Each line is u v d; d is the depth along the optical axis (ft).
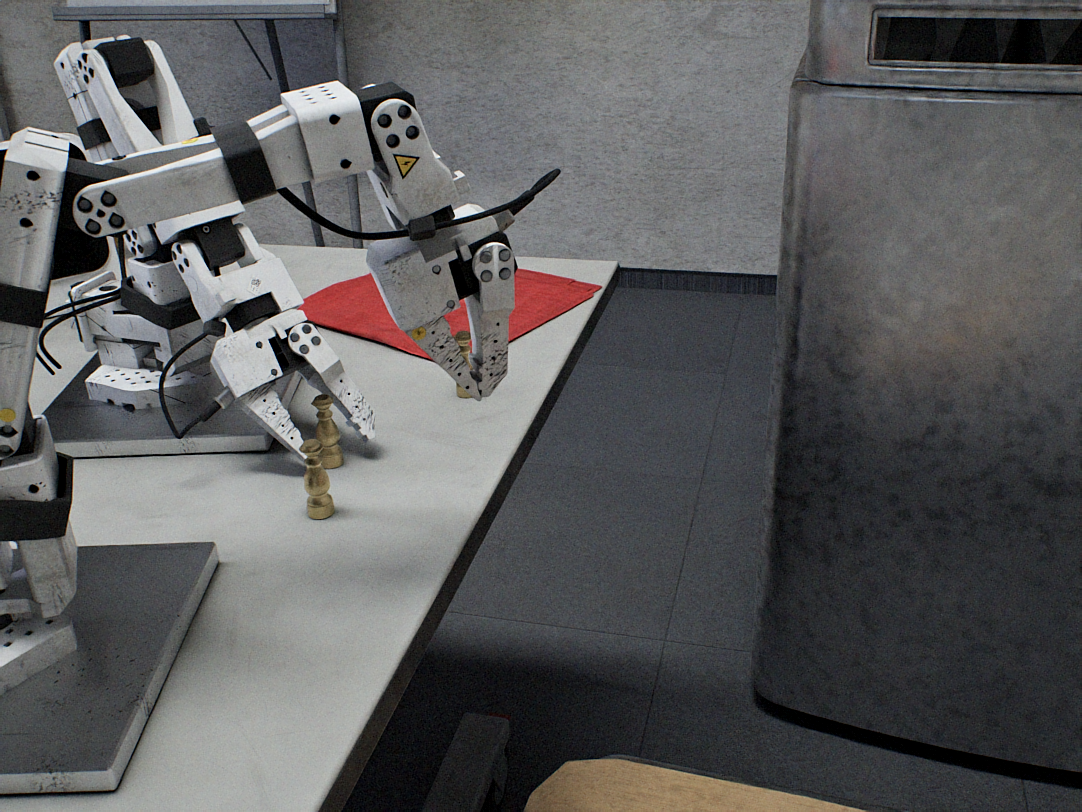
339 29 8.000
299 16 7.751
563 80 9.390
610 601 5.826
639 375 8.369
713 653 5.413
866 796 4.557
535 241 10.143
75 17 8.199
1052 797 4.514
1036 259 3.599
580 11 9.090
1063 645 4.212
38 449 1.646
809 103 3.699
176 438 2.443
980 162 3.529
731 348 8.761
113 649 1.773
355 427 2.406
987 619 4.265
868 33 3.598
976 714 4.481
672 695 5.152
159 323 2.460
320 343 2.326
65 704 1.658
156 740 1.650
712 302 9.683
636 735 4.926
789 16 8.697
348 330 3.046
